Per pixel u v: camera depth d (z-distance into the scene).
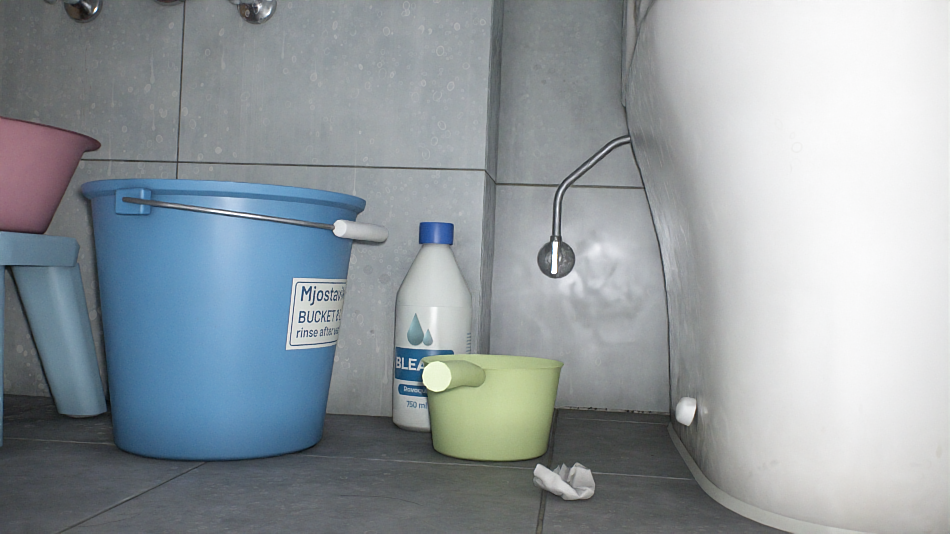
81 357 0.923
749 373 0.624
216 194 0.712
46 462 0.722
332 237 0.789
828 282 0.564
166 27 1.061
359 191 1.028
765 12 0.531
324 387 0.820
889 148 0.518
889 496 0.562
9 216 0.821
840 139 0.529
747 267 0.615
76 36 1.075
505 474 0.732
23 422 0.902
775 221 0.581
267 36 1.045
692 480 0.737
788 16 0.521
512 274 1.145
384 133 1.025
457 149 1.014
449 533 0.556
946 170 0.516
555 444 0.876
